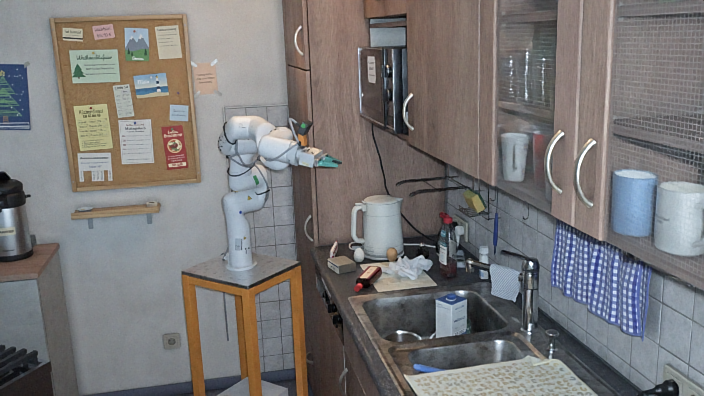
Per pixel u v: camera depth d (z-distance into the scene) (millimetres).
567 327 1989
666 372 1533
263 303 3622
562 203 1267
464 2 1657
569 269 1837
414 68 2102
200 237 3484
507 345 1961
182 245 3474
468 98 1684
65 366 3281
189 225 3459
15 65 3133
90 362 3511
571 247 1822
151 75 3251
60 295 3300
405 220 2938
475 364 1971
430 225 2967
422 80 2034
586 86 1153
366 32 2727
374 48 2408
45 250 3210
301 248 3361
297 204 3373
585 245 1745
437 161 2908
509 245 2340
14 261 3063
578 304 1913
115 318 3487
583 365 1783
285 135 2242
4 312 2915
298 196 3303
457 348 1953
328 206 2855
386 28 2724
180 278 3510
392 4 2285
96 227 3368
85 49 3169
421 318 2328
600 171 1132
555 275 1922
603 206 1140
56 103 3205
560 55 1229
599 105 1119
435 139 1960
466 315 2171
